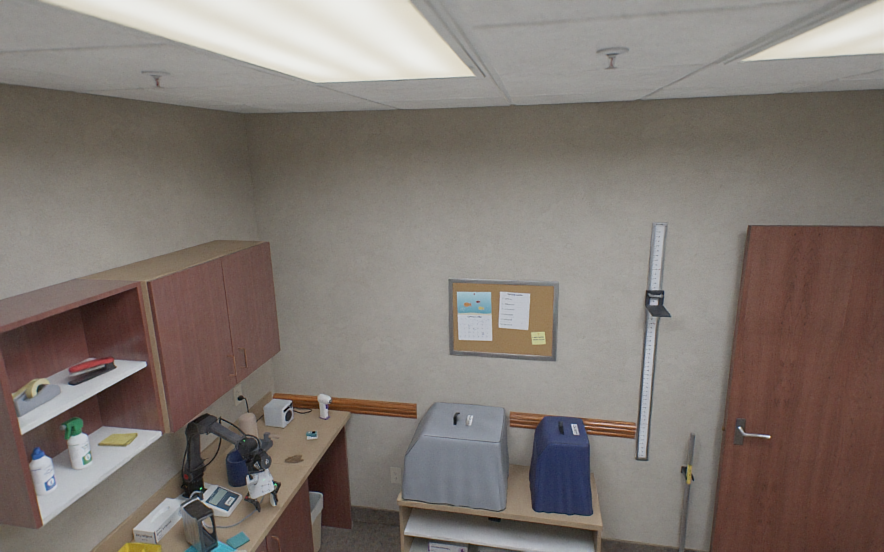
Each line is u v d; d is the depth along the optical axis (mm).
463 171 2663
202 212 2489
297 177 2846
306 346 3099
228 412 2744
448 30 890
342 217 2853
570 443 2535
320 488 3224
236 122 2749
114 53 1107
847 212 2382
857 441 2467
